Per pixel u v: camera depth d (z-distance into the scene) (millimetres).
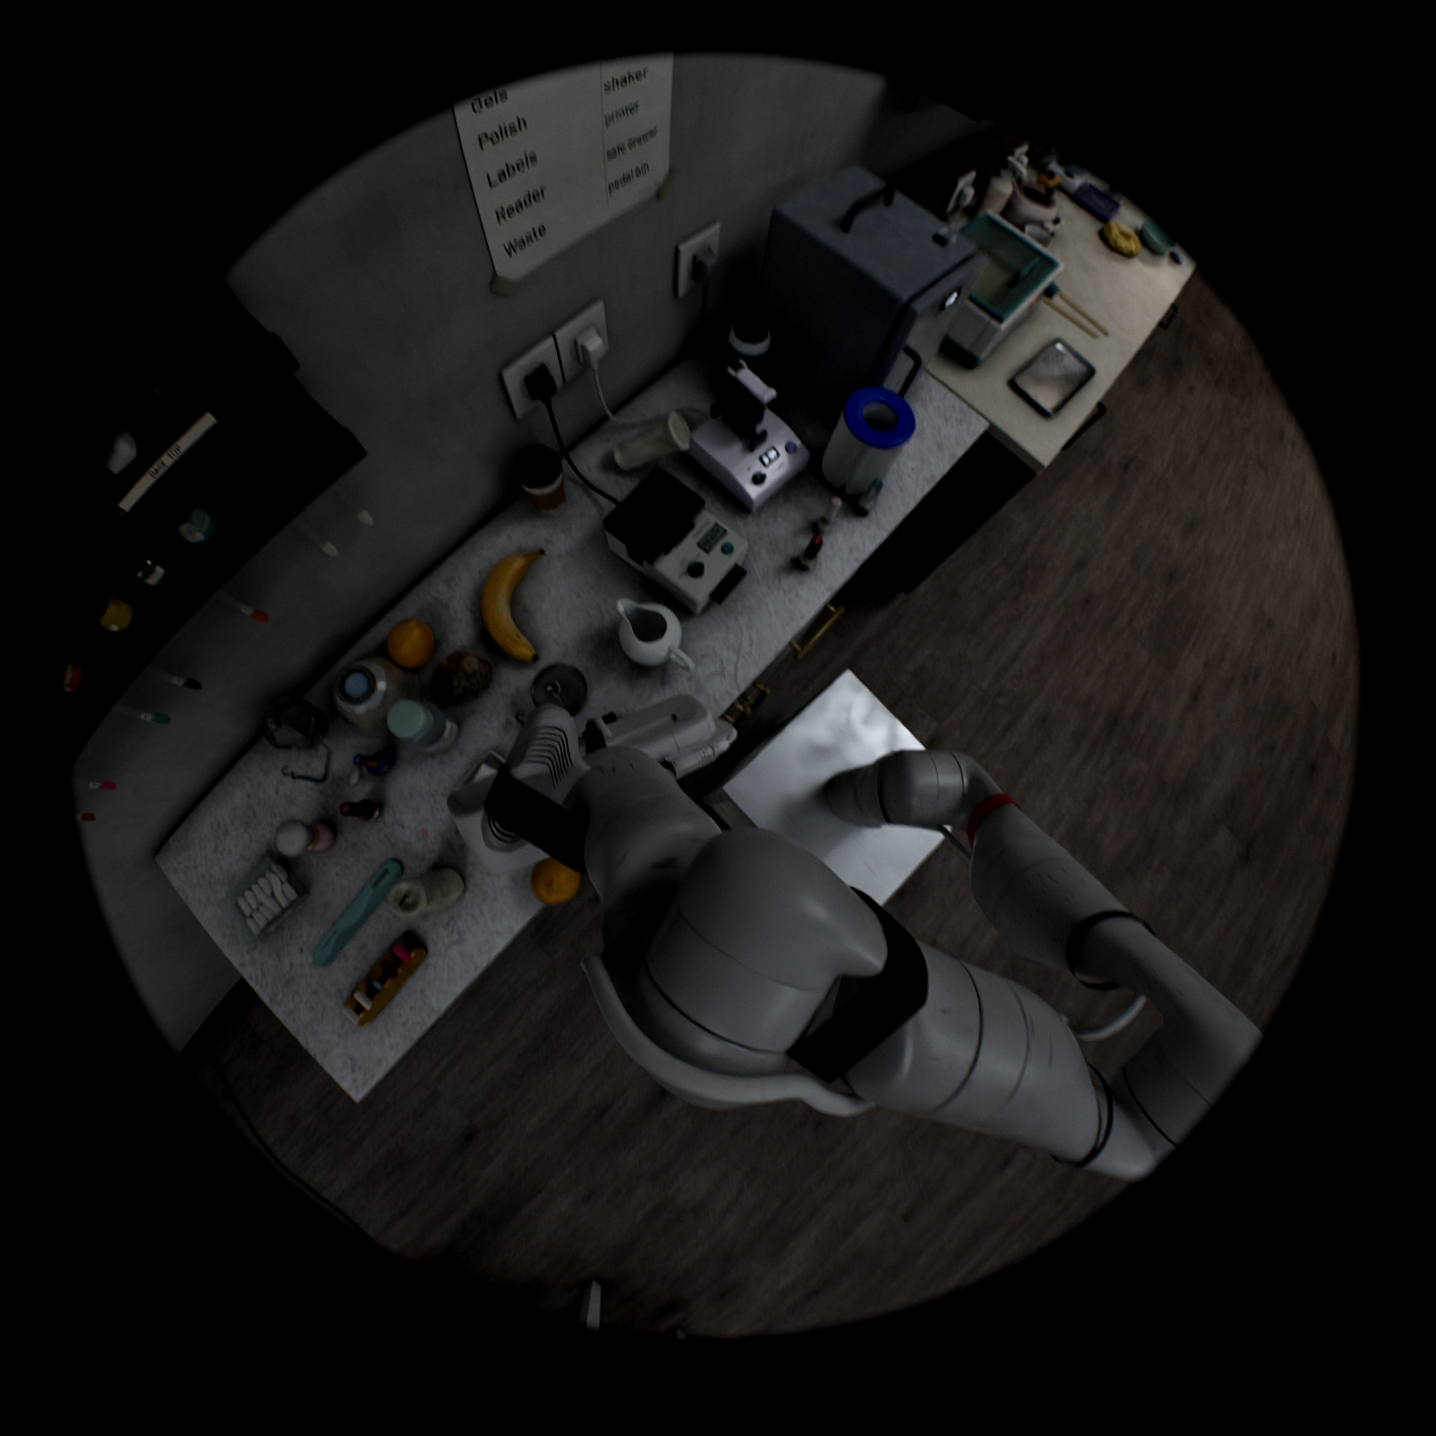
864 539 886
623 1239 1308
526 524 847
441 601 812
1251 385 2145
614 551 836
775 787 943
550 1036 1411
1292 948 1606
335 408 511
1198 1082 246
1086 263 1142
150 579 396
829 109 688
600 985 210
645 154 551
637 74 447
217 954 1076
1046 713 1705
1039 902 414
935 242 695
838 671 1680
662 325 830
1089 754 1689
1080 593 1805
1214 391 2093
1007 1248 1352
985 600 1768
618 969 226
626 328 772
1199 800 1688
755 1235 1334
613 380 842
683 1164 1365
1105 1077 1484
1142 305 1131
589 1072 1399
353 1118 1317
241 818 725
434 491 715
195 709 620
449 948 716
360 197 371
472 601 816
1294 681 1820
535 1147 1346
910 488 913
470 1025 1400
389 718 668
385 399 552
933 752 660
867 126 783
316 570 643
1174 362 2100
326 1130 1300
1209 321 2212
